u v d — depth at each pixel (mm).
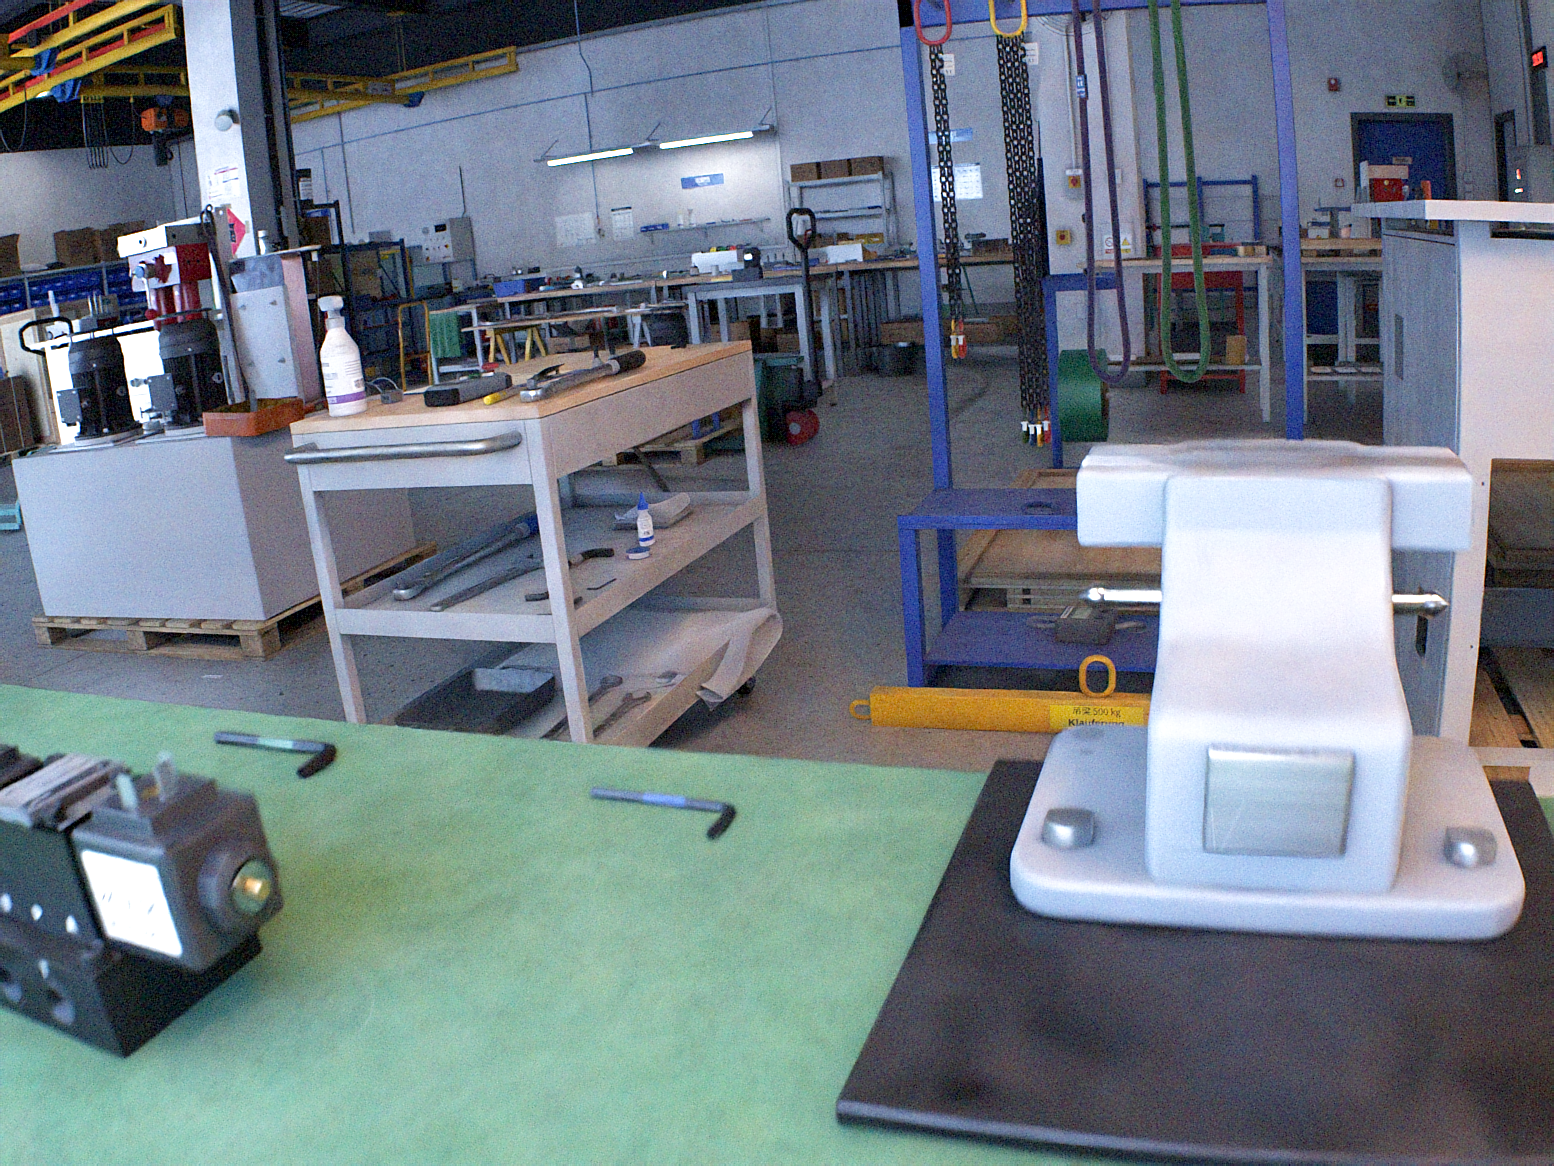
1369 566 378
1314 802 330
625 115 14664
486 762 558
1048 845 391
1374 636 368
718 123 14279
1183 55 2403
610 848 466
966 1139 289
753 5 13481
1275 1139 264
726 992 367
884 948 383
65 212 15696
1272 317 11587
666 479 5760
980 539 3588
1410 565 2059
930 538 4232
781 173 14188
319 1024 362
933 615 3406
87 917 348
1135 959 347
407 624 2163
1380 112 11530
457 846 478
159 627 3692
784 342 9494
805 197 14194
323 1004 373
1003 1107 292
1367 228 6014
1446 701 1709
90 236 15736
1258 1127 269
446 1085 331
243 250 9528
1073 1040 314
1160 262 5790
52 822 345
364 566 4066
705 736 2727
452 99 15439
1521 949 316
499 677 2567
